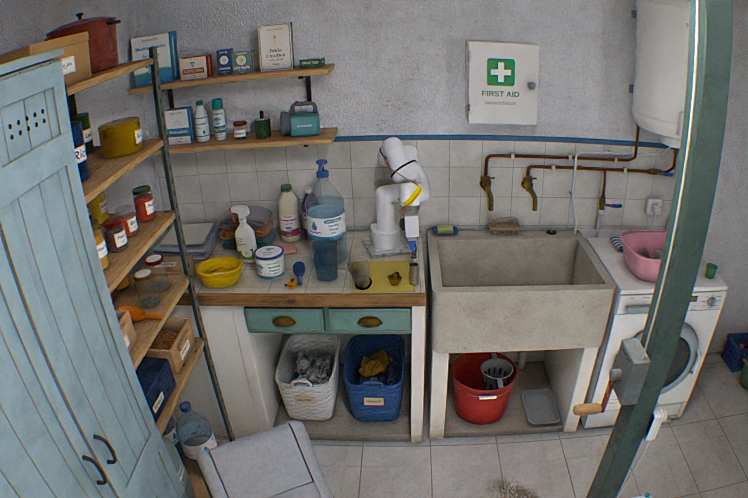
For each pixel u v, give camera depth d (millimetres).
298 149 2489
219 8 2181
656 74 1911
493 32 2196
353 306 2147
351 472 2402
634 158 2328
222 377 2419
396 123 2426
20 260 887
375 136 2444
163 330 2139
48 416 950
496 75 2157
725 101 720
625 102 2300
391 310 2176
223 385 2443
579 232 2581
